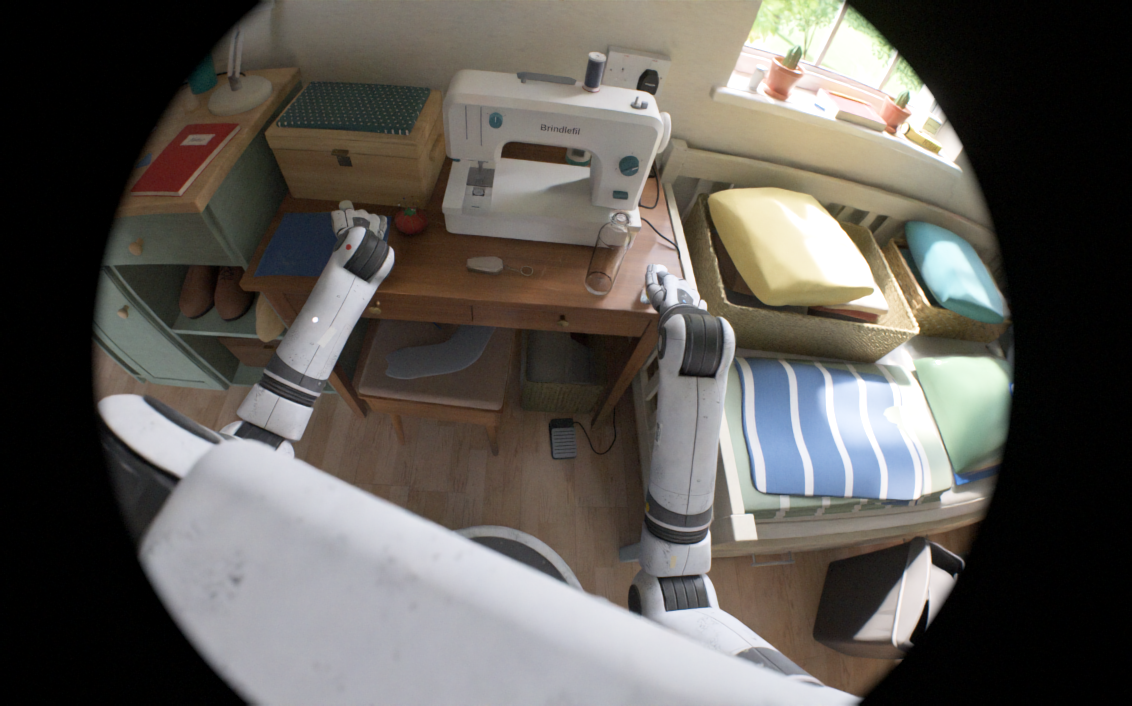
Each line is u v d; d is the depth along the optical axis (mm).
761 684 106
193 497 109
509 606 107
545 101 631
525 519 1261
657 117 656
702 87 921
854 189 1093
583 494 1323
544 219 788
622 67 859
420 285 753
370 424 1348
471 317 849
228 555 102
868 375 997
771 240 887
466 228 807
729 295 986
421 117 760
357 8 754
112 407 156
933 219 1158
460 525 1228
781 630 1170
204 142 650
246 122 709
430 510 1238
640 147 690
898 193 1147
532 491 1307
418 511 1231
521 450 1371
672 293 541
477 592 108
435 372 977
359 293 530
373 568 107
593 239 833
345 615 100
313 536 109
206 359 1138
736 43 824
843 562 1220
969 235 1193
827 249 915
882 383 977
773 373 942
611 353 1615
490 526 1003
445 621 103
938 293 1012
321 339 495
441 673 96
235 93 721
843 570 1196
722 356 405
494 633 103
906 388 981
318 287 505
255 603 97
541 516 1272
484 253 813
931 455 885
